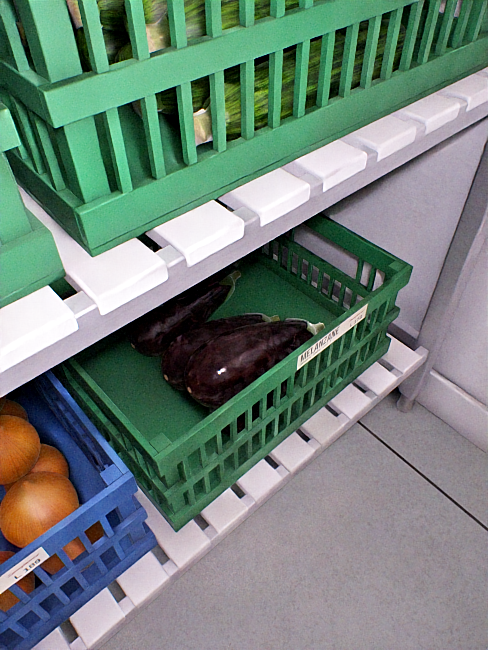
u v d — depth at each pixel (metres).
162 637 0.692
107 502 0.467
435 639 0.687
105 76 0.238
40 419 0.705
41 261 0.267
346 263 0.913
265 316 0.773
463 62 0.433
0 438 0.524
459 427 0.883
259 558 0.758
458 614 0.706
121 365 0.766
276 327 0.623
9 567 0.420
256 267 0.910
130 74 0.246
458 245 0.654
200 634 0.694
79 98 0.236
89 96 0.239
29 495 0.482
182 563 0.583
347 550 0.765
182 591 0.730
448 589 0.727
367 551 0.763
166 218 0.313
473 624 0.698
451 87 0.438
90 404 0.616
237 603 0.718
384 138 0.381
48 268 0.272
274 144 0.338
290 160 0.358
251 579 0.739
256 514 0.802
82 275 0.284
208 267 0.319
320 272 0.802
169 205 0.308
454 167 0.661
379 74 0.393
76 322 0.271
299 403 0.655
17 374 0.264
